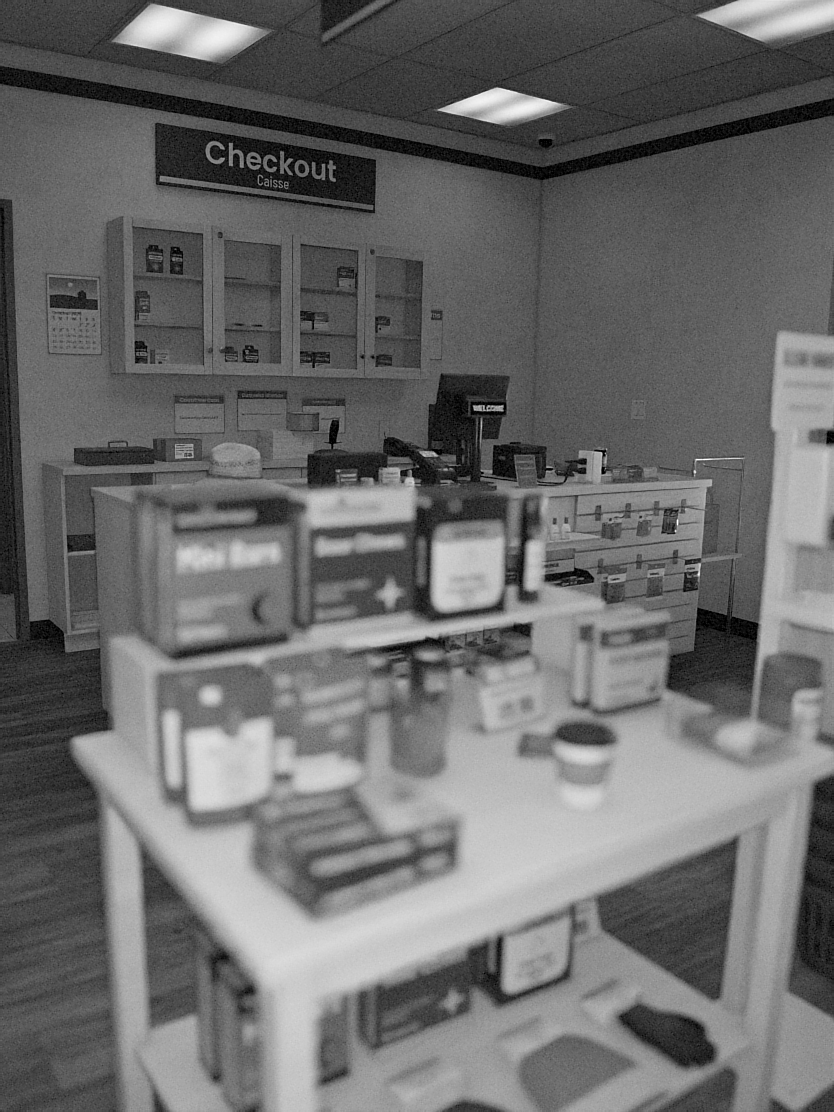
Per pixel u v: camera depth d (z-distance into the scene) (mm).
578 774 1238
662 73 4494
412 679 1693
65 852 2602
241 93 4864
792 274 4667
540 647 1917
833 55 4129
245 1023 1322
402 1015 1495
